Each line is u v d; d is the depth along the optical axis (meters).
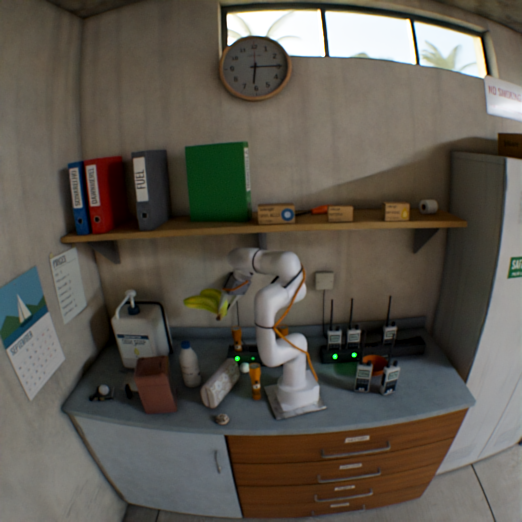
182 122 1.319
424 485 1.182
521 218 0.945
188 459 1.106
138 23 1.166
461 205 1.263
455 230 1.336
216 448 1.073
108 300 1.593
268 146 1.343
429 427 1.029
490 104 1.207
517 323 1.081
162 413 1.098
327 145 1.332
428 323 1.577
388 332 1.346
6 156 0.838
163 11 1.150
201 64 1.237
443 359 1.278
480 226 1.118
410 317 1.562
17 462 0.690
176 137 1.339
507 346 1.117
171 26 1.176
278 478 1.129
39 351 0.998
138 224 1.325
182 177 1.393
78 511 0.914
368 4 1.147
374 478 1.135
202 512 1.269
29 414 0.855
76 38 1.134
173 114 1.308
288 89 1.264
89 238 1.203
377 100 1.259
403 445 1.060
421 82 1.216
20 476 0.670
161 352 1.367
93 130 1.329
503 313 1.066
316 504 1.207
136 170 1.133
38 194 1.052
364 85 1.241
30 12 0.732
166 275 1.536
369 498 1.198
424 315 1.563
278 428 1.025
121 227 1.294
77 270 1.338
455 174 1.288
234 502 1.212
